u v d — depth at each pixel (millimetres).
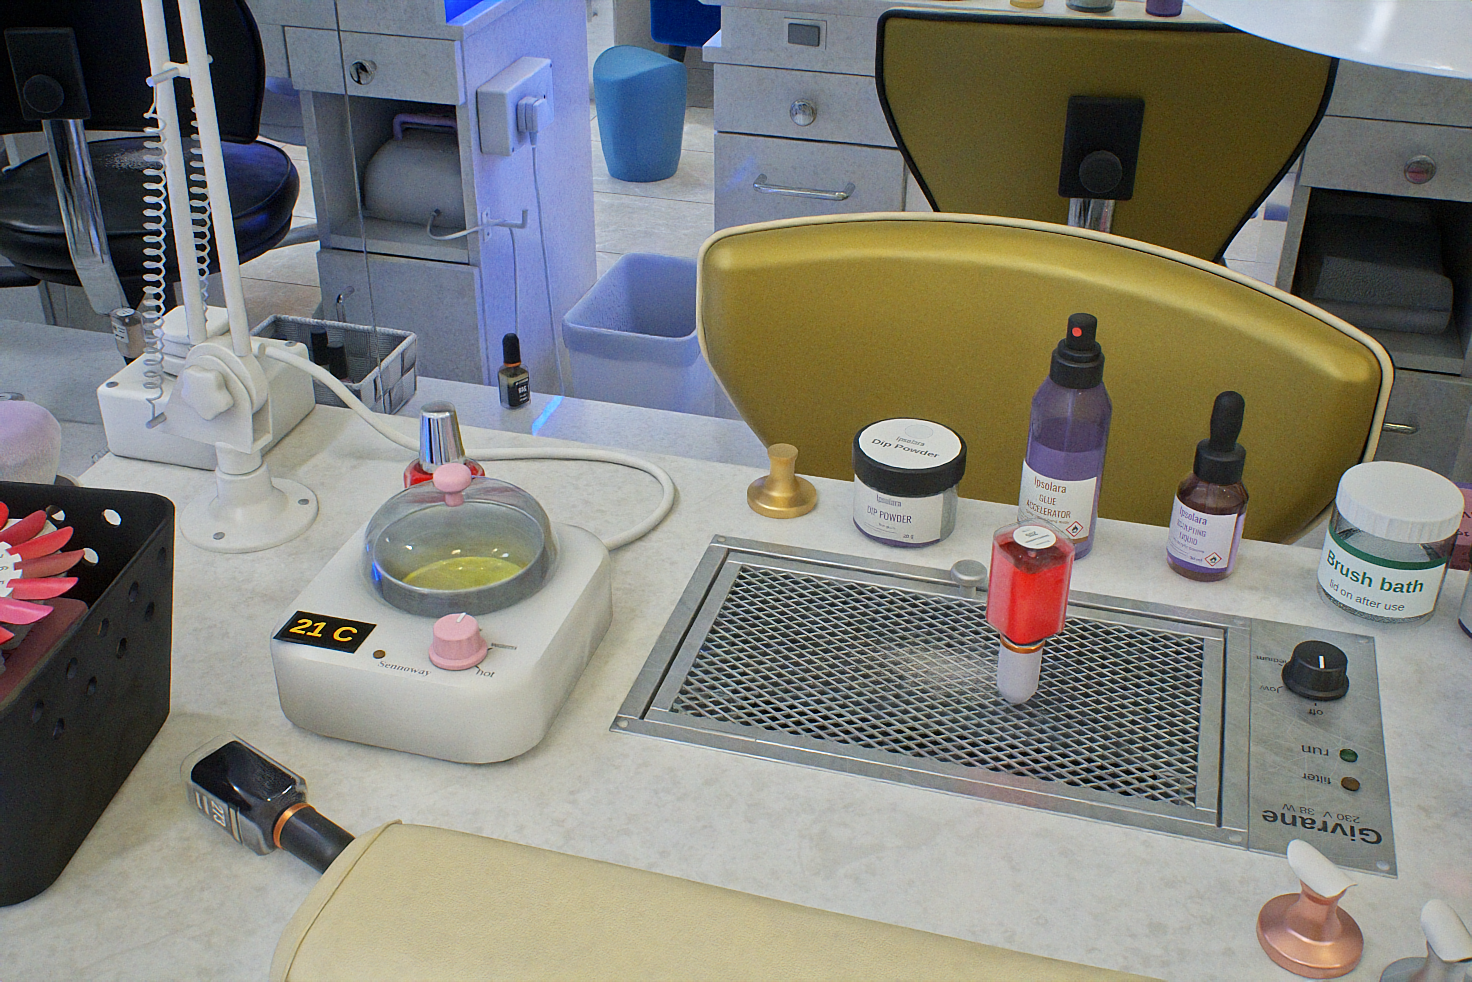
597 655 717
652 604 751
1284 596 759
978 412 1027
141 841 614
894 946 510
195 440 792
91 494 648
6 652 604
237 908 585
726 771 650
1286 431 913
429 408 744
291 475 851
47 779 564
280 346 888
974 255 992
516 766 652
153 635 635
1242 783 644
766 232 1019
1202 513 748
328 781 644
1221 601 755
